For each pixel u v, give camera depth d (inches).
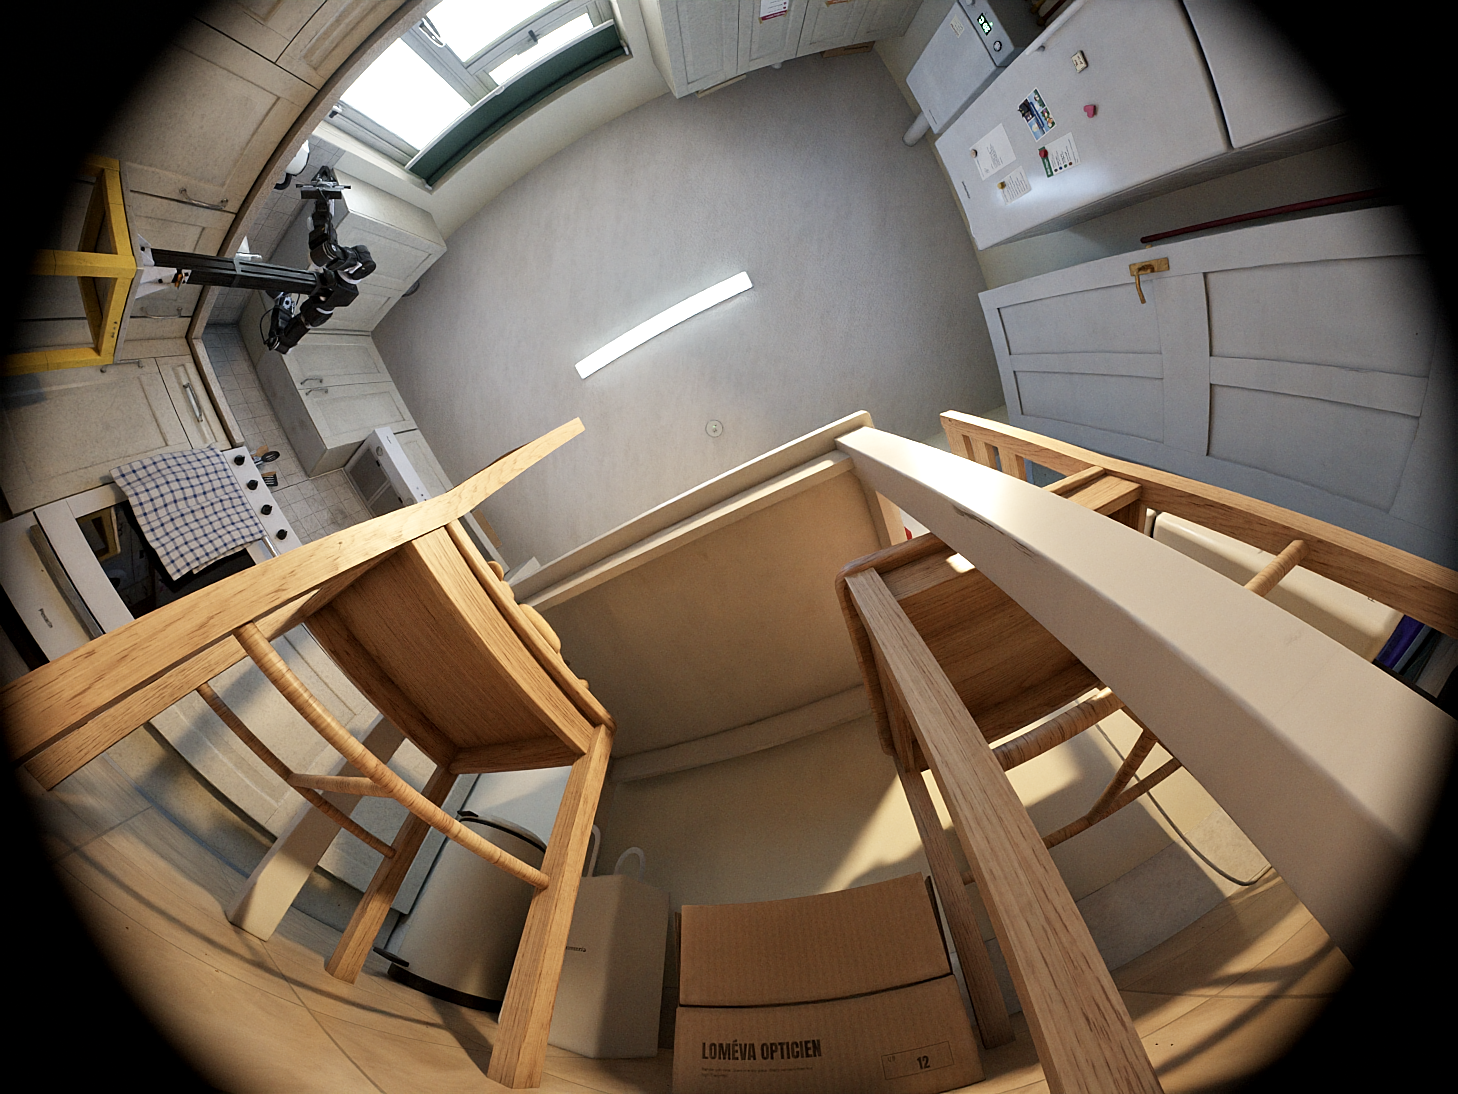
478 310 72.46
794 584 28.21
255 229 23.28
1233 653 2.59
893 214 64.75
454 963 13.85
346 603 15.68
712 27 29.72
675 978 17.33
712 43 33.31
